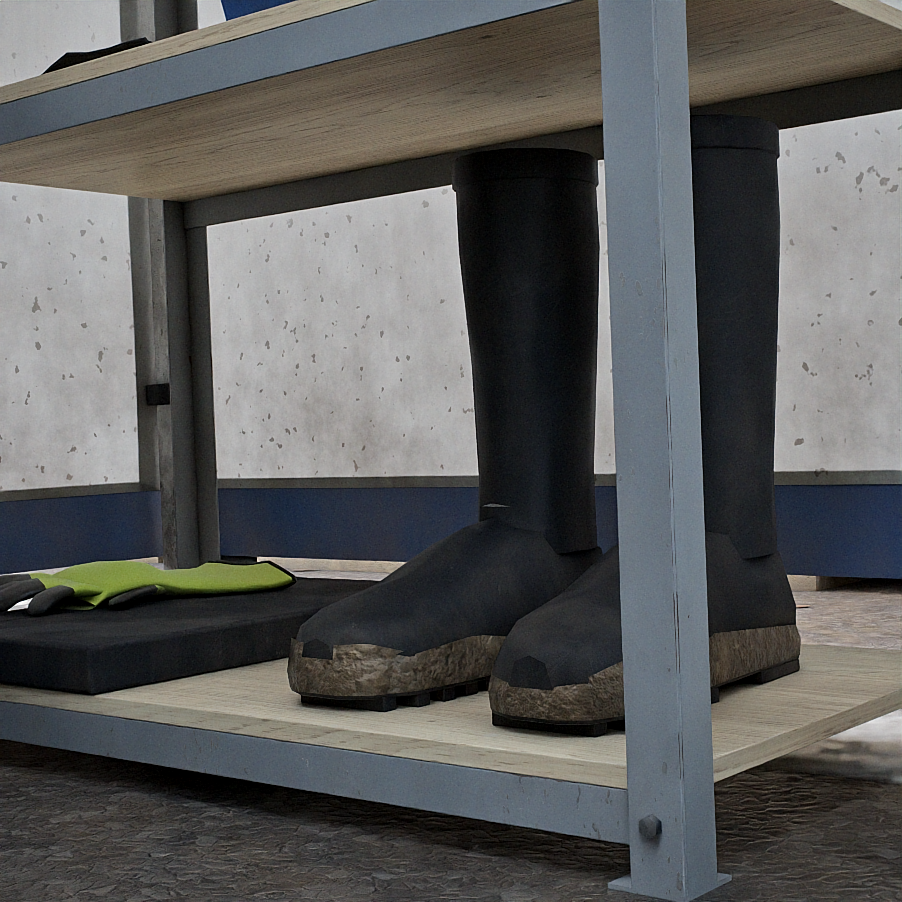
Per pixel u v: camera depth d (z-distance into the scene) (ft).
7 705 4.057
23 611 4.642
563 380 3.943
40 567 5.716
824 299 4.415
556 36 3.499
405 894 2.860
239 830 3.368
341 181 5.239
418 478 5.397
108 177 5.150
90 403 5.892
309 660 3.504
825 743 4.003
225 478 6.041
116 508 5.990
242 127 4.398
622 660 3.109
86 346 5.882
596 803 2.873
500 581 3.748
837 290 4.389
